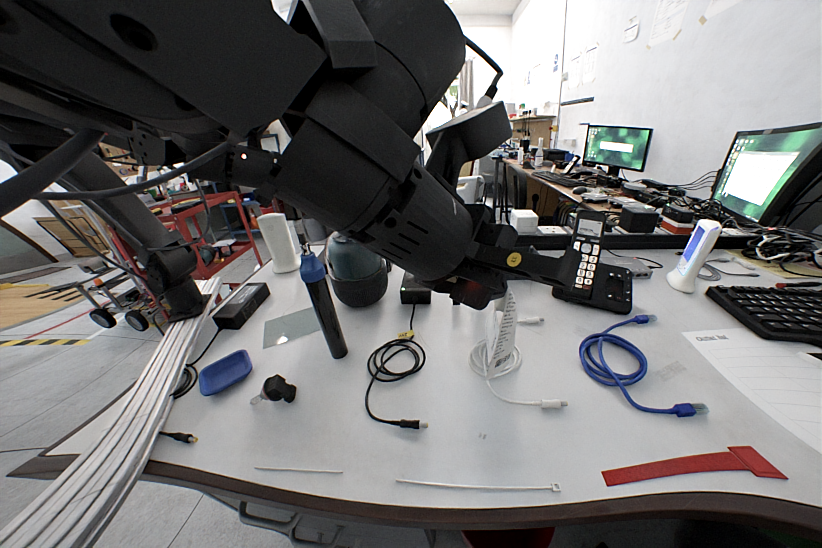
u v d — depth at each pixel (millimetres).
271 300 483
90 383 1077
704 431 214
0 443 871
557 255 596
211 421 256
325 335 326
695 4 898
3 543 166
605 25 1480
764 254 491
